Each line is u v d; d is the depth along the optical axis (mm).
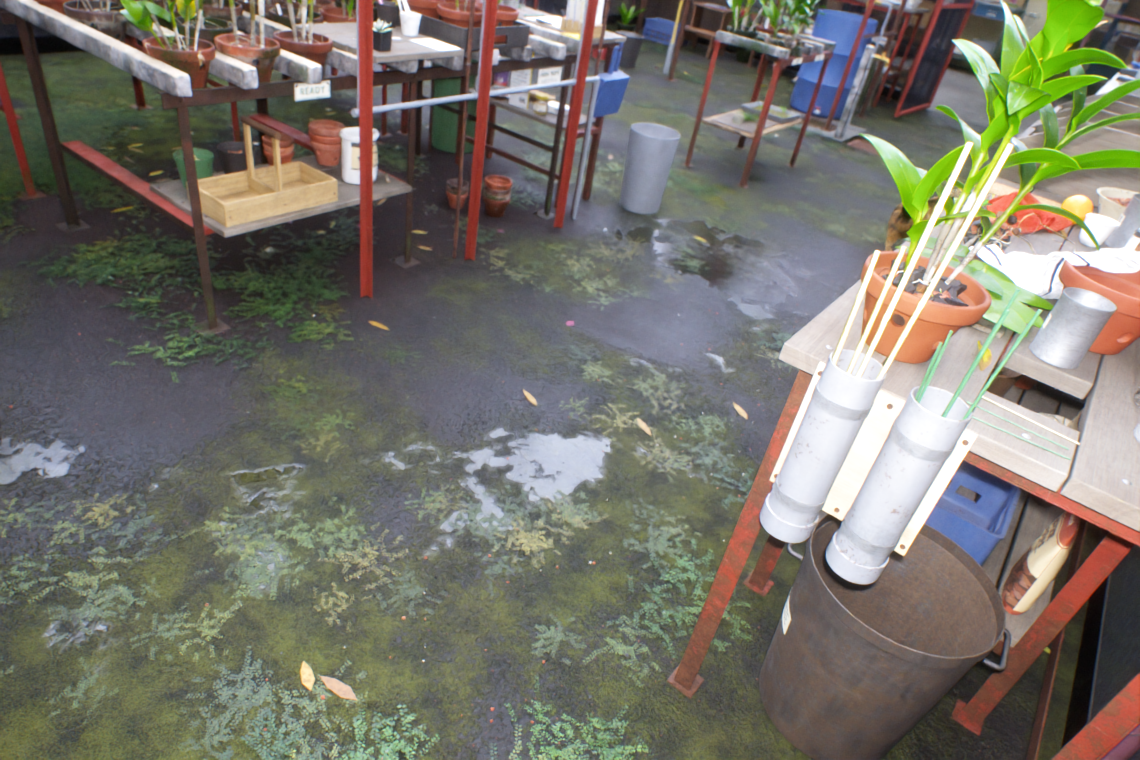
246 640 1490
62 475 1771
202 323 2377
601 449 2166
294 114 4212
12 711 1308
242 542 1689
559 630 1625
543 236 3363
